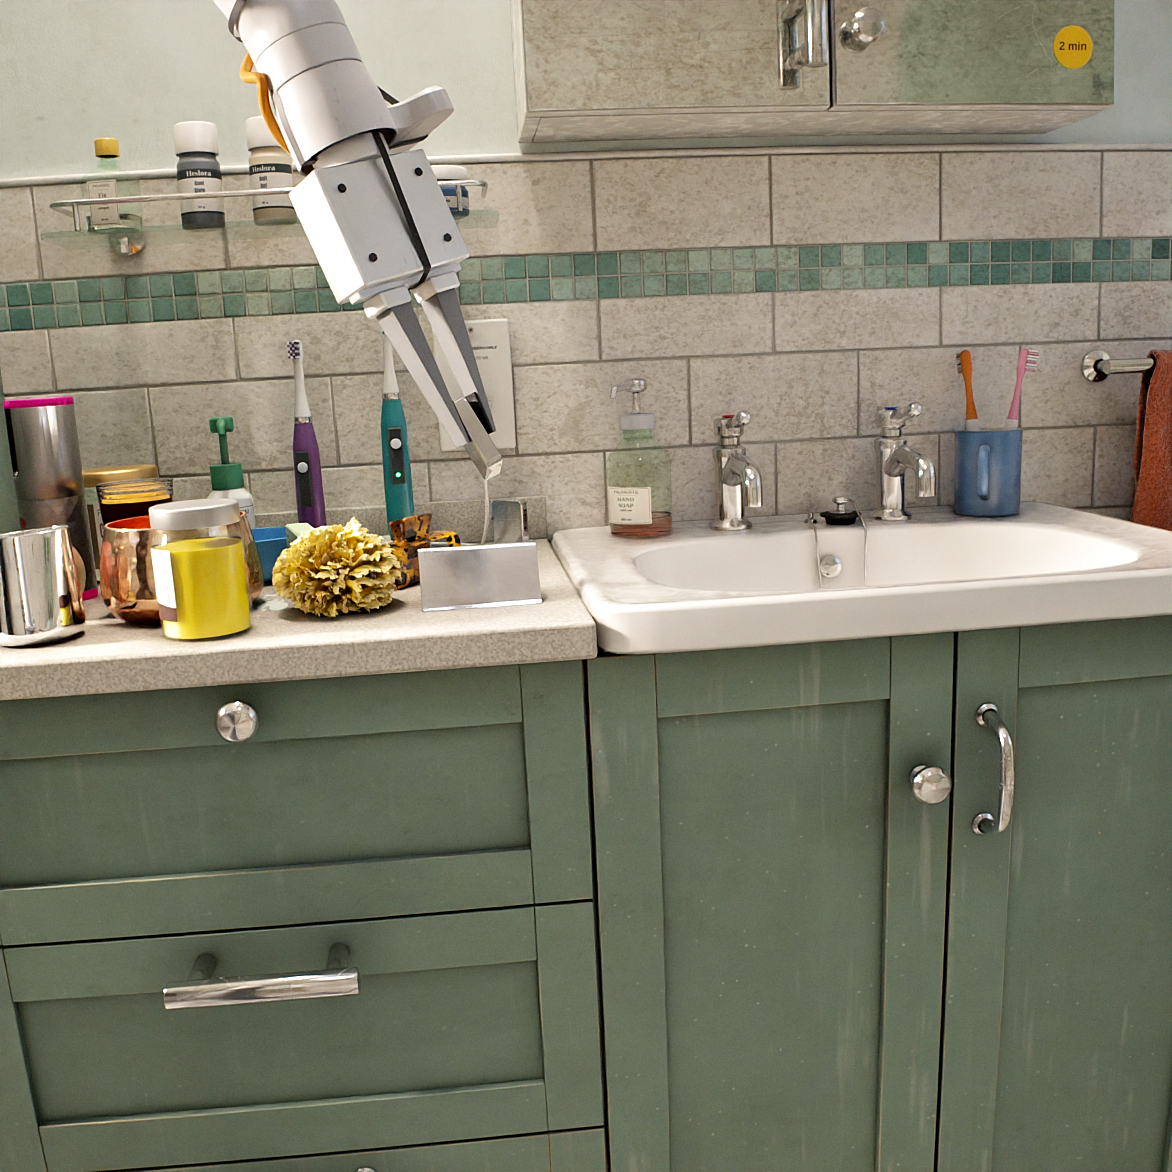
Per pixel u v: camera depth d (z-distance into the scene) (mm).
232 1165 963
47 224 1199
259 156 1122
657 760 924
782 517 1326
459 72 1216
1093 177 1298
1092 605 906
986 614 898
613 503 1247
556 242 1255
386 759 910
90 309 1221
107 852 903
